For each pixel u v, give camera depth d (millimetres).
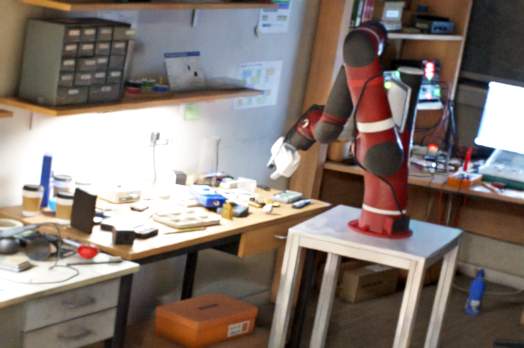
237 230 4101
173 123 4629
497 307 5898
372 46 3789
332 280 4505
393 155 3877
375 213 4118
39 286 3327
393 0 5400
